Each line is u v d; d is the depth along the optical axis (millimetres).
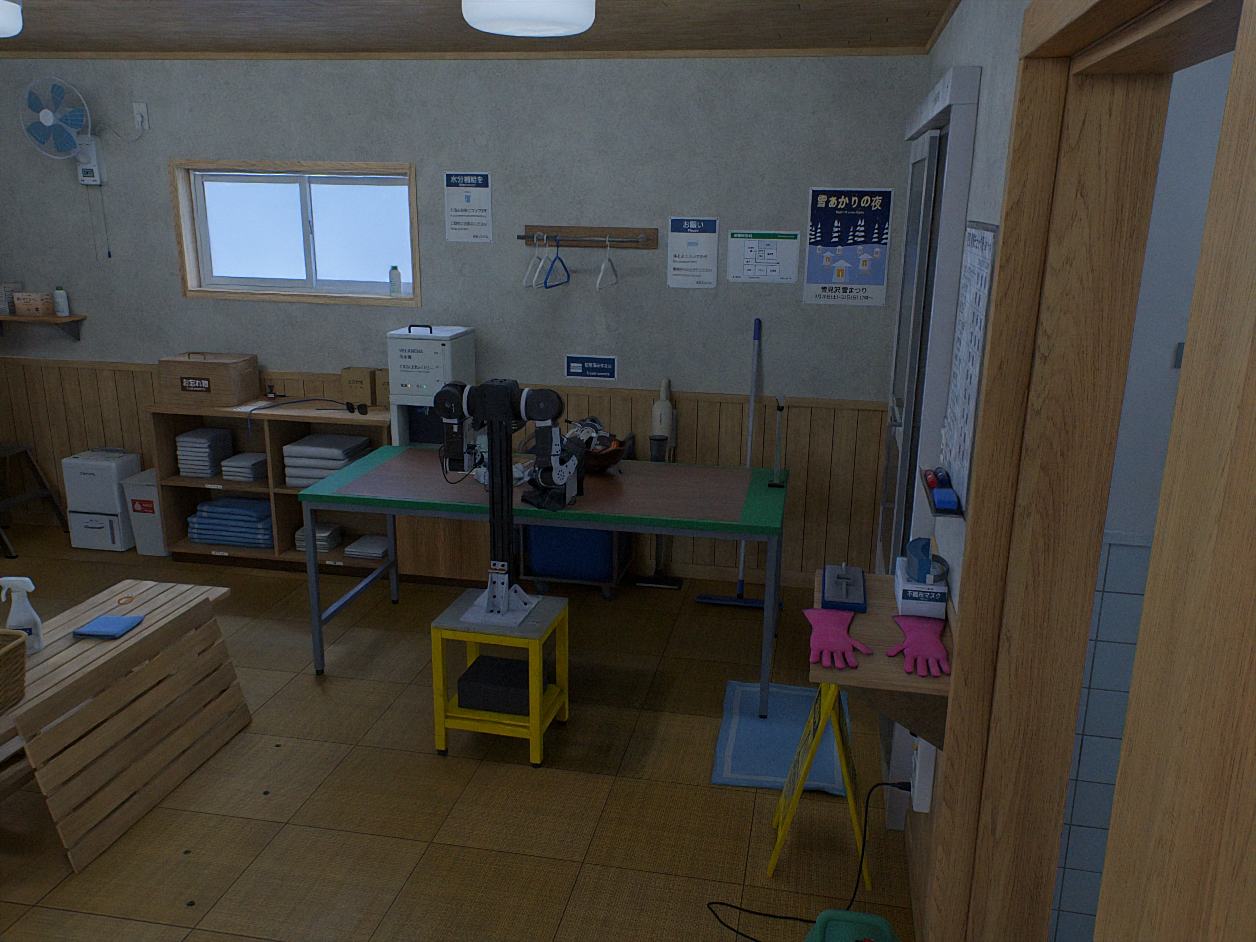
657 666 4056
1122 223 1486
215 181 5054
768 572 3506
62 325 5176
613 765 3352
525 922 2632
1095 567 1621
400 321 4944
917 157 3769
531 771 3310
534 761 3318
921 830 2661
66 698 2864
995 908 1808
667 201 4556
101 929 2600
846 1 3239
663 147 4499
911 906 2716
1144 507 1875
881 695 2151
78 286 5226
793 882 2800
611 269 4682
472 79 4582
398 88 4655
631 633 4356
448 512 3670
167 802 3127
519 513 3609
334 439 4997
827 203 4424
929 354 2666
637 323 4724
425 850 2912
